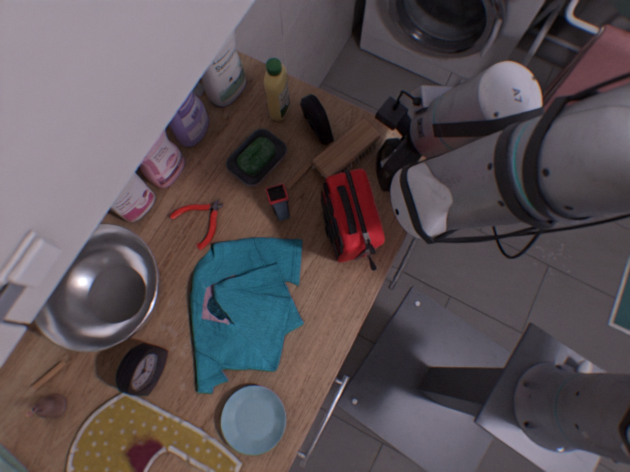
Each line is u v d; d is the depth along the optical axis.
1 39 0.243
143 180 0.982
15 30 0.248
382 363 1.733
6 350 0.372
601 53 1.204
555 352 0.884
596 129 0.352
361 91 2.070
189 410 0.855
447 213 0.560
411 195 0.592
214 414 0.854
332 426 1.685
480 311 1.802
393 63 2.111
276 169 0.990
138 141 0.405
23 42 0.256
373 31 1.967
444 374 1.495
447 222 0.578
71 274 0.890
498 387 0.866
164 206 0.966
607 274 1.842
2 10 0.235
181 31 0.386
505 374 0.872
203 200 0.970
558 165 0.388
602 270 1.846
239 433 0.841
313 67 1.861
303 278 0.925
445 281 1.833
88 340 0.845
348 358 1.751
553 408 0.747
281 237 0.948
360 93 2.067
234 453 0.835
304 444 1.667
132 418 0.847
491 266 1.851
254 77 1.052
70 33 0.282
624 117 0.335
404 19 1.778
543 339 0.890
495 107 0.588
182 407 0.857
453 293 1.820
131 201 0.882
